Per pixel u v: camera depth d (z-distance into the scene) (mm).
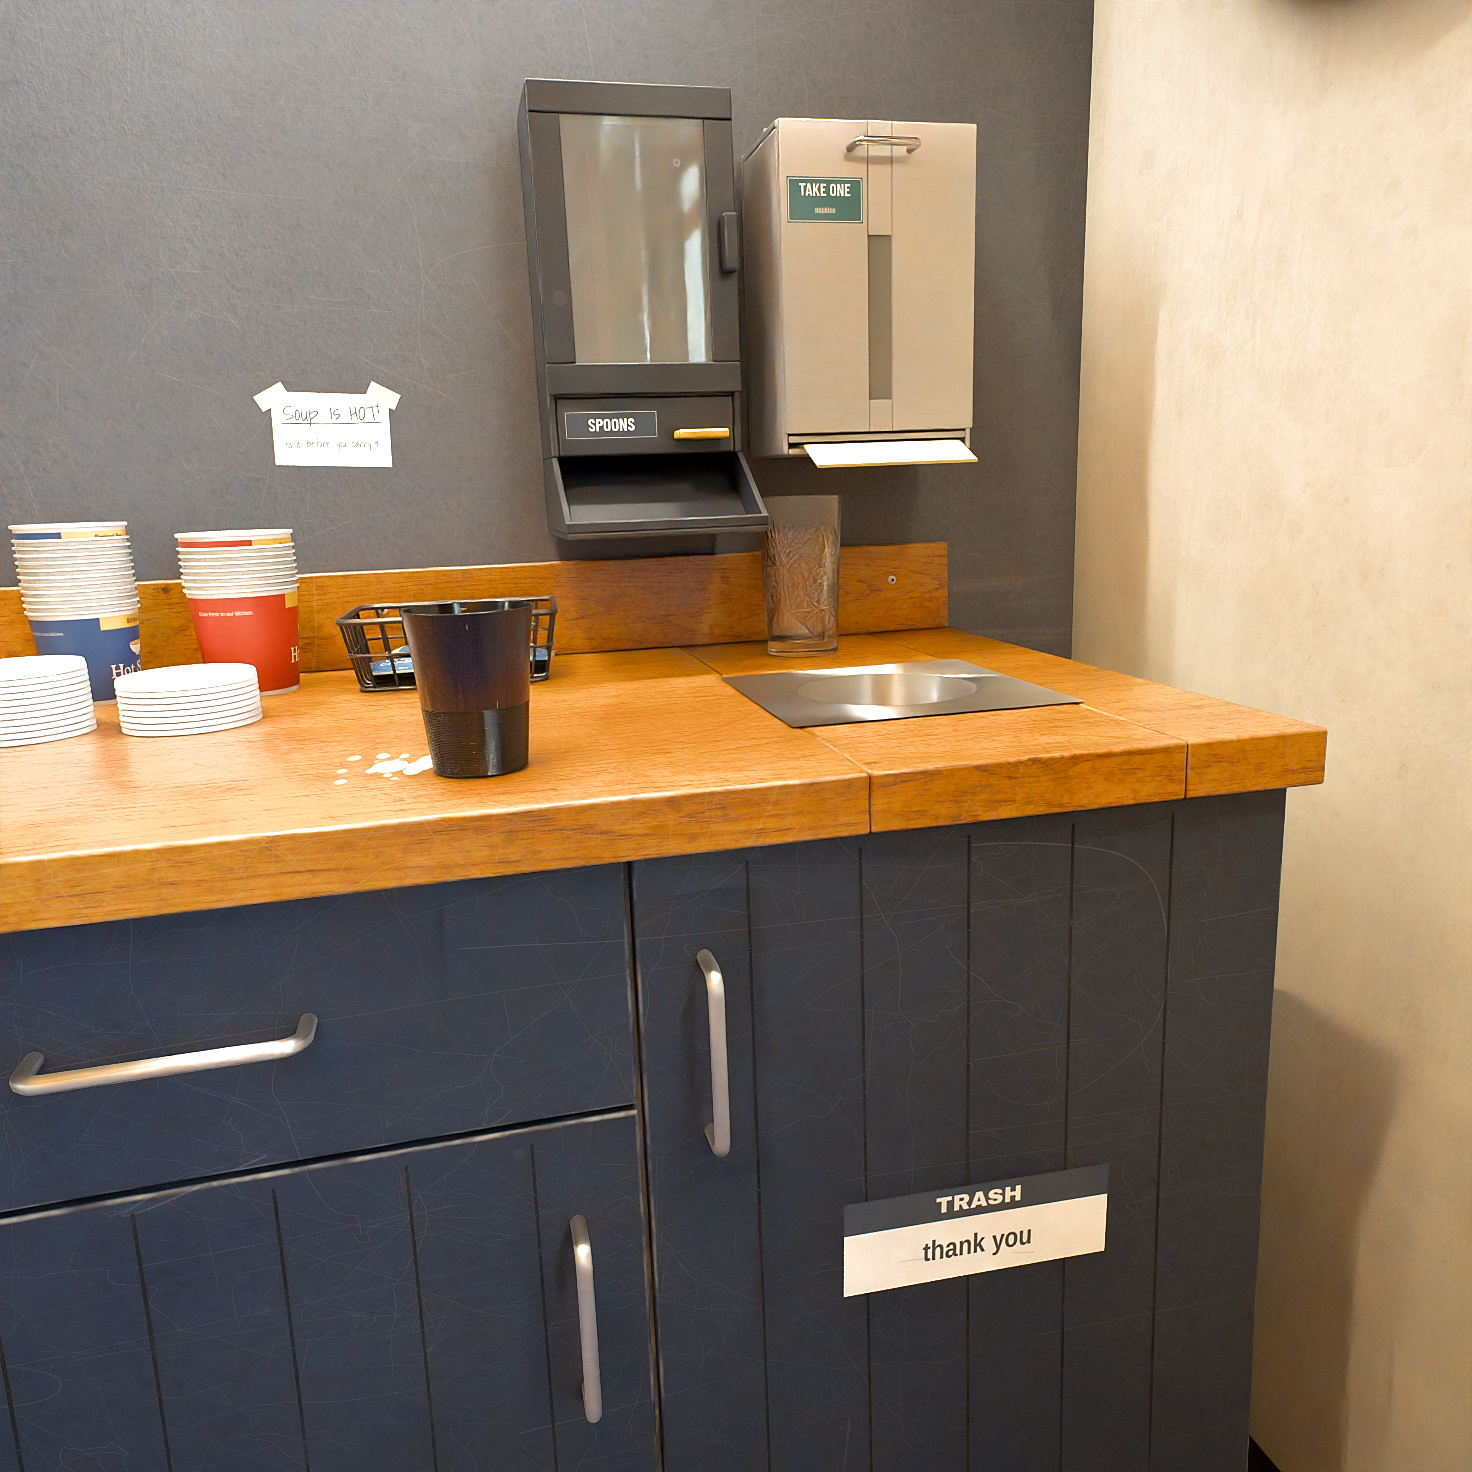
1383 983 975
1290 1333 1136
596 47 1149
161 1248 679
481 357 1181
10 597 1109
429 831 646
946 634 1295
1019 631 1390
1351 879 998
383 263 1142
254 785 730
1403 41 881
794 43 1193
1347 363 954
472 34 1121
